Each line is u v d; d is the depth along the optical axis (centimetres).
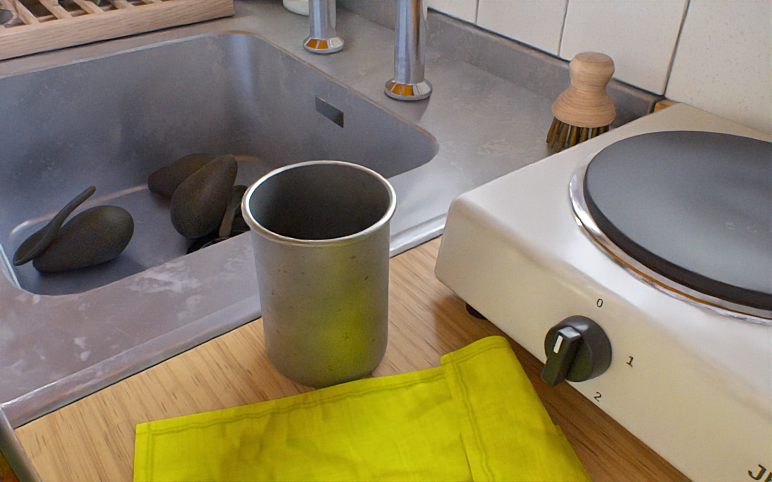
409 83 68.6
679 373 30.1
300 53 80.0
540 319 36.2
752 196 38.9
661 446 31.5
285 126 86.4
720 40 54.0
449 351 39.2
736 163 41.7
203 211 75.6
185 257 46.4
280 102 85.6
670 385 30.6
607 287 33.2
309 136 81.9
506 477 31.5
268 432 34.1
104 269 74.1
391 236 48.8
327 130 78.0
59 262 71.7
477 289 39.7
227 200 79.0
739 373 28.6
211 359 38.4
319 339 34.3
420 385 36.8
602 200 37.9
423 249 47.5
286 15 92.2
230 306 42.2
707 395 29.2
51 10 87.1
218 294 43.2
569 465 31.5
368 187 36.3
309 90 78.7
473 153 59.6
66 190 82.8
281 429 34.2
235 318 41.2
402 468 32.2
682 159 42.1
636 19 59.5
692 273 32.6
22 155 77.9
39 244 70.5
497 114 66.5
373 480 31.7
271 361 37.6
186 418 34.7
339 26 88.6
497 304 38.6
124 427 34.4
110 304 42.3
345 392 36.0
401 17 65.0
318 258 31.2
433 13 80.5
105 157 84.1
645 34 59.3
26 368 37.7
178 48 84.0
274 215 36.8
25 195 80.0
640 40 59.8
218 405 35.6
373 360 37.1
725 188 39.6
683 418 30.4
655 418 31.5
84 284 71.9
